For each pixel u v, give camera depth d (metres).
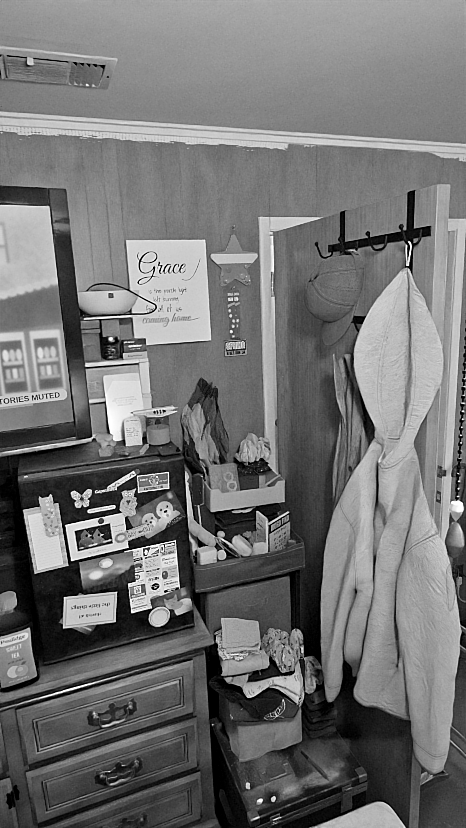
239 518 1.831
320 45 1.223
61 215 1.371
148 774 1.593
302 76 1.396
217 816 1.841
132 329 1.833
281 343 1.987
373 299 1.411
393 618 1.355
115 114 1.625
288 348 1.935
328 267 1.381
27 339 1.392
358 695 1.413
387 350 1.275
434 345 1.159
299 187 1.956
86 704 1.475
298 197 1.962
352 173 2.020
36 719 1.430
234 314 1.958
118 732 1.526
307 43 1.211
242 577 1.754
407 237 1.246
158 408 1.594
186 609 1.578
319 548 1.886
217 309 1.939
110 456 1.483
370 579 1.329
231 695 1.593
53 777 1.484
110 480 1.417
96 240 1.745
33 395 1.426
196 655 1.579
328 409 1.709
